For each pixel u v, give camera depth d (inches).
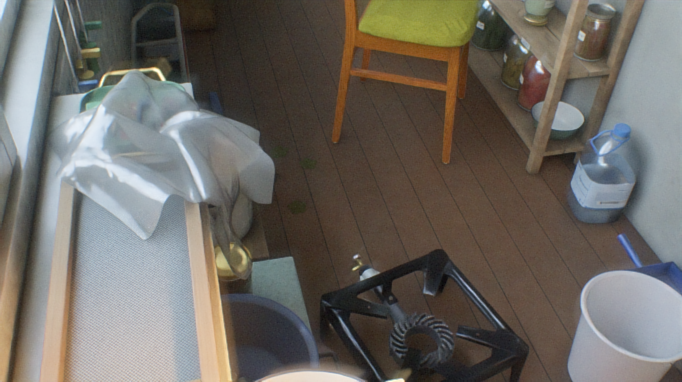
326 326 70.37
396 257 83.16
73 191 33.20
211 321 27.52
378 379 62.62
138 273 30.25
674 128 78.48
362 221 87.77
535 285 80.41
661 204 82.57
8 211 31.08
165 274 30.26
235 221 69.98
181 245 31.62
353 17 87.18
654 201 83.80
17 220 30.91
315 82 112.40
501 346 65.38
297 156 97.49
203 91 109.40
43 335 28.35
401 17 86.41
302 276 80.39
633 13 81.25
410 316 71.18
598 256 84.30
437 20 86.08
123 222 32.65
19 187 32.33
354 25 87.82
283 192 91.55
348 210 89.26
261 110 105.87
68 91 45.21
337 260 82.50
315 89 110.81
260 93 109.45
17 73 39.85
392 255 83.39
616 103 88.73
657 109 80.94
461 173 95.71
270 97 108.67
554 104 88.07
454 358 72.34
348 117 105.15
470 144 100.87
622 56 85.36
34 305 29.51
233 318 49.54
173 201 33.88
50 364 25.77
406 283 80.06
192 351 27.24
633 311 70.80
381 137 101.52
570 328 75.78
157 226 32.52
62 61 44.89
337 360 49.82
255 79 112.55
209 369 25.82
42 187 35.31
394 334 68.78
